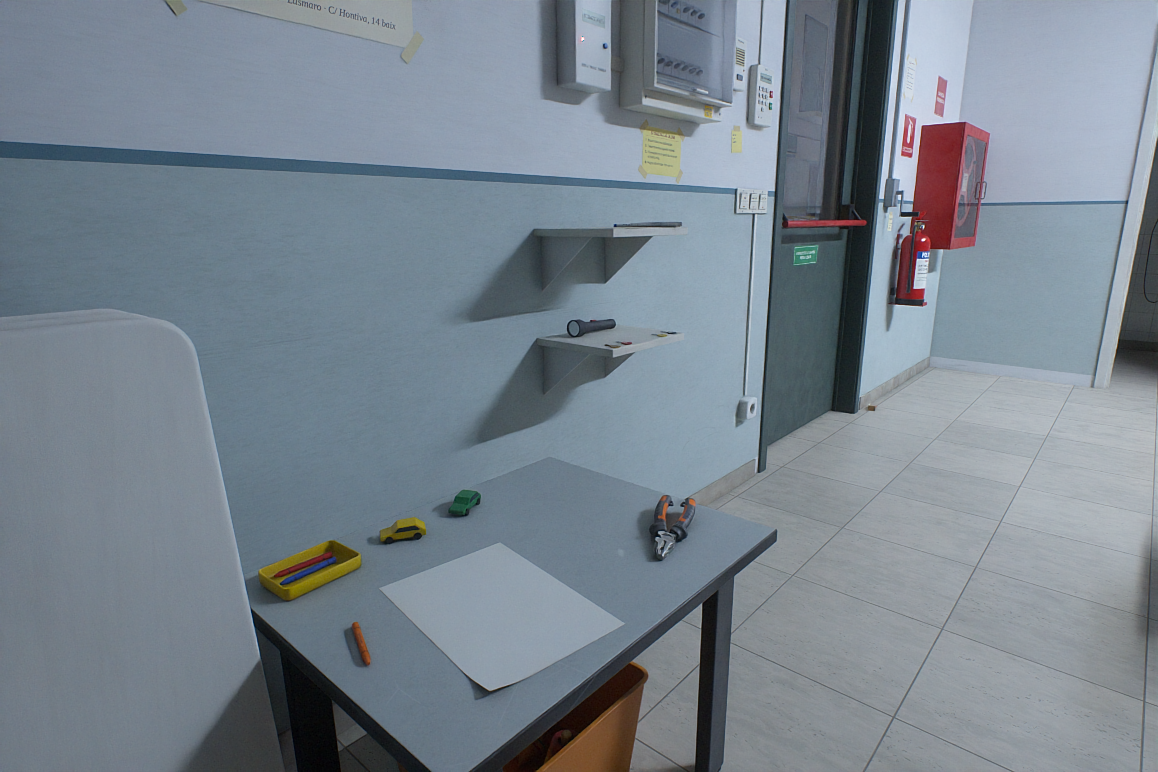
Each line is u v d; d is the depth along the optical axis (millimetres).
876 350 3623
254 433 1100
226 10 968
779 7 2211
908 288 3522
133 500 714
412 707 705
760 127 2242
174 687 745
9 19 792
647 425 2002
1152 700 1388
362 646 794
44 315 758
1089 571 1902
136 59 895
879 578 1878
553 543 1064
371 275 1218
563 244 1490
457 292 1376
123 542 707
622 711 1121
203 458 766
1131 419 3341
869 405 3562
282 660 985
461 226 1356
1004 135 4036
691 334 2113
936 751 1262
